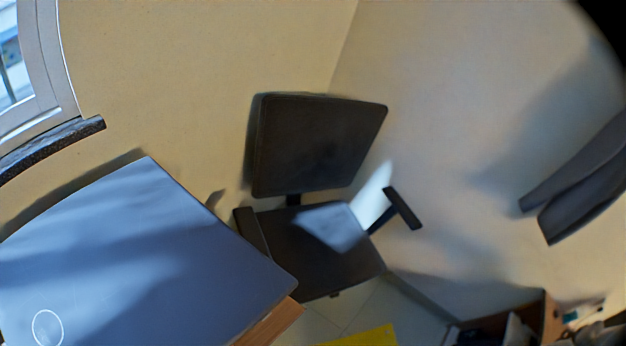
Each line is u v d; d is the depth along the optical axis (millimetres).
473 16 246
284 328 341
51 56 145
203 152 541
